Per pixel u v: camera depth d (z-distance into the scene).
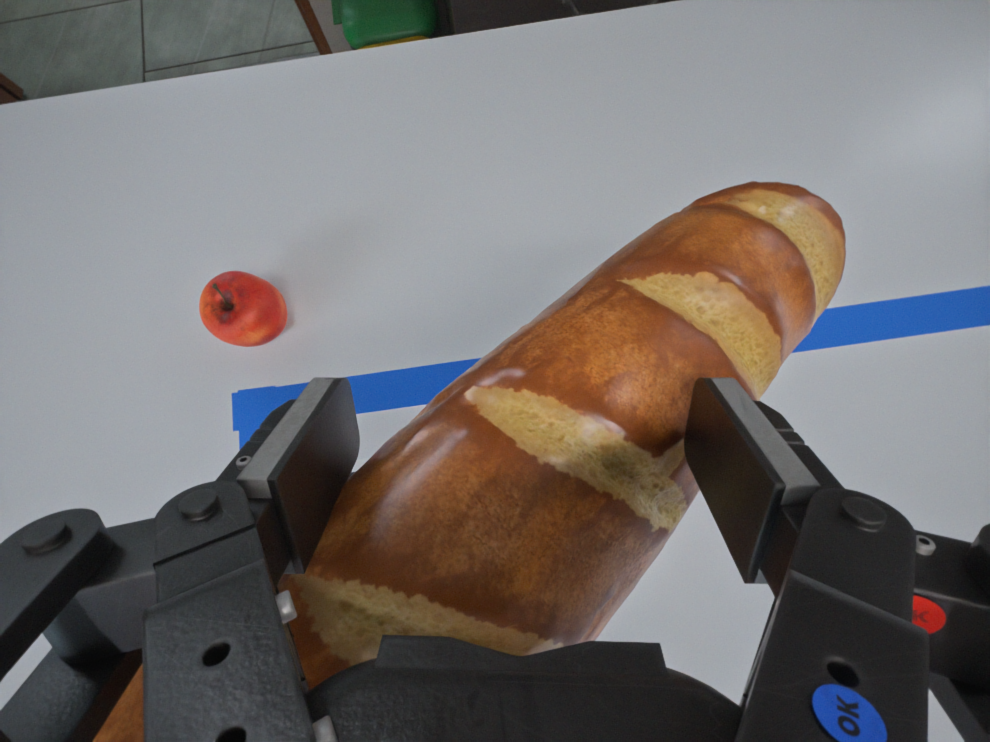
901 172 0.451
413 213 0.467
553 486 0.102
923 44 0.473
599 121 0.475
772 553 0.079
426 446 0.107
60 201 0.487
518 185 0.467
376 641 0.089
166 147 0.492
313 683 0.083
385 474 0.105
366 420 0.434
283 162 0.483
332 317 0.452
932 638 0.065
